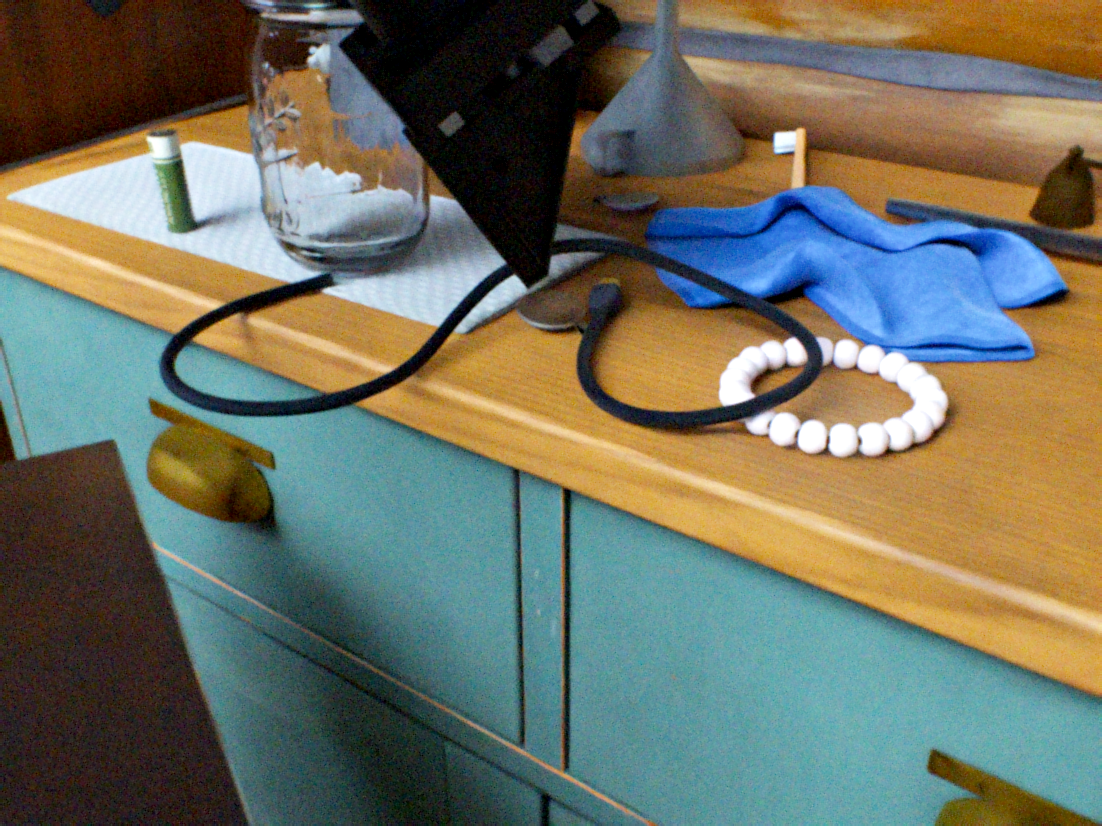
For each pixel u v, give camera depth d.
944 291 0.463
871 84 0.685
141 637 0.381
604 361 0.436
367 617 0.548
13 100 0.724
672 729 0.445
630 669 0.447
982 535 0.332
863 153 0.695
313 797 0.676
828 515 0.342
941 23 0.642
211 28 0.827
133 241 0.558
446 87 0.360
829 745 0.398
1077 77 0.616
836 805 0.408
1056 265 0.522
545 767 0.508
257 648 0.631
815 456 0.372
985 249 0.509
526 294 0.487
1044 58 0.620
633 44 0.774
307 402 0.395
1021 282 0.481
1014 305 0.475
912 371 0.405
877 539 0.331
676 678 0.432
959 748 0.364
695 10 0.732
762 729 0.415
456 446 0.458
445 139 0.412
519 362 0.436
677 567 0.409
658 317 0.473
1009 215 0.585
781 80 0.716
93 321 0.597
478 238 0.549
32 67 0.728
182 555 0.641
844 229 0.530
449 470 0.466
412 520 0.495
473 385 0.419
